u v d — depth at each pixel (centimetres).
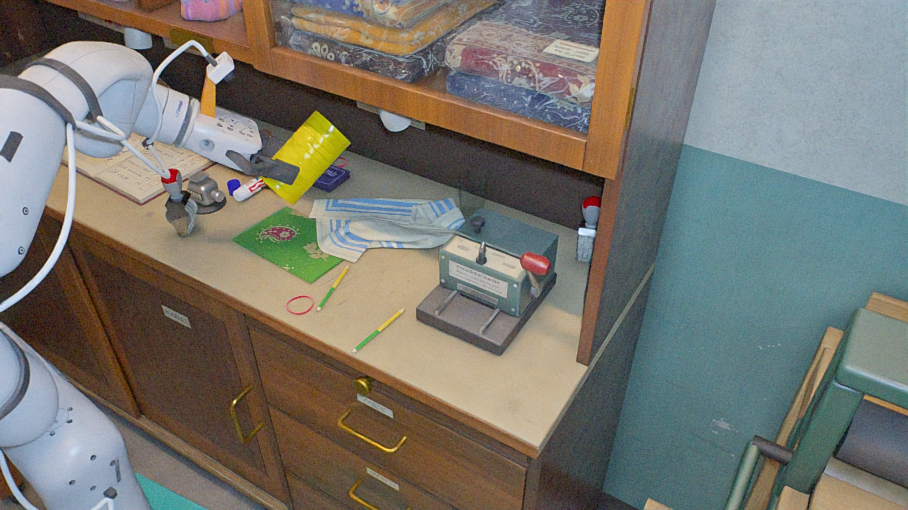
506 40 88.1
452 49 87.6
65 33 182.1
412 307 112.9
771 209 107.6
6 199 58.6
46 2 178.9
